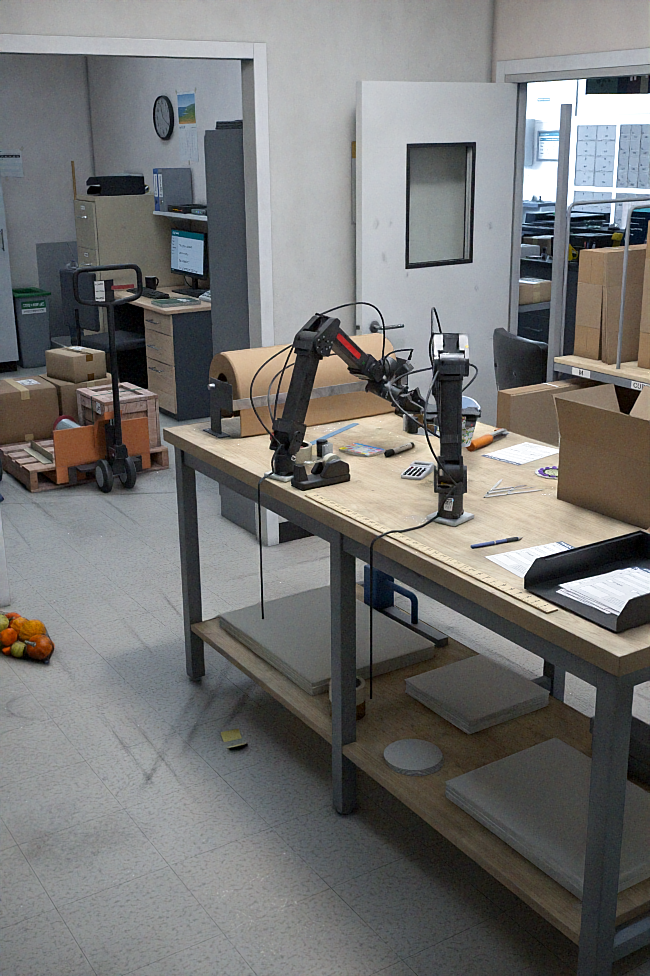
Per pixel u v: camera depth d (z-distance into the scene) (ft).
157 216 26.485
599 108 40.169
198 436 11.646
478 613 7.975
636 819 8.609
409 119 15.545
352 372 10.763
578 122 41.042
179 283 27.214
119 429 19.042
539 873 8.250
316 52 15.272
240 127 15.831
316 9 15.113
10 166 29.761
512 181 16.873
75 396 21.599
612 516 9.044
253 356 11.576
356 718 10.405
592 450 9.095
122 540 17.200
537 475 10.163
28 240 30.505
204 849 9.762
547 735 10.117
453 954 8.486
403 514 9.199
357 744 10.008
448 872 9.419
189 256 25.676
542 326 25.542
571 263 24.648
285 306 16.013
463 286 16.838
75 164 30.667
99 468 19.351
